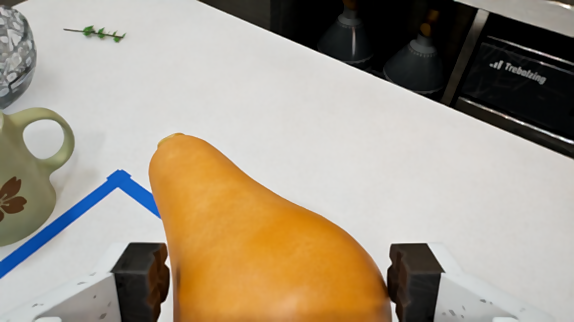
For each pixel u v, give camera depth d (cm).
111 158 51.4
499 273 42.4
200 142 16.3
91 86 60.6
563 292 41.3
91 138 53.6
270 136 54.7
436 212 47.2
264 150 53.0
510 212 47.5
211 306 10.4
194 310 10.8
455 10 119.3
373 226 45.8
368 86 62.1
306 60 66.2
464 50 66.4
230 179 14.1
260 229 11.6
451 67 131.0
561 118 63.2
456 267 10.5
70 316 9.2
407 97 60.6
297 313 9.9
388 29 135.7
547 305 40.3
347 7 88.4
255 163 51.5
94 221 45.4
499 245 44.6
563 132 64.4
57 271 41.4
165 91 60.2
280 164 51.5
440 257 10.9
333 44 91.5
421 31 82.6
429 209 47.5
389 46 139.5
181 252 12.6
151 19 73.1
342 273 10.8
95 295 9.7
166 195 14.8
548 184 50.4
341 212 46.9
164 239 44.1
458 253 43.8
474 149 54.0
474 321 9.6
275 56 66.7
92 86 60.6
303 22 93.8
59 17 72.8
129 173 49.9
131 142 53.3
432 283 10.4
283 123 56.4
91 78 61.8
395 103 59.7
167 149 16.1
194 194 13.8
